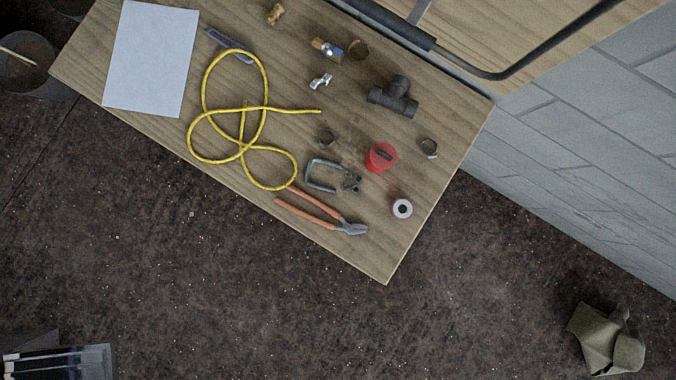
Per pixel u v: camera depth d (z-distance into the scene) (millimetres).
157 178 1846
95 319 1801
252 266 1816
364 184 1000
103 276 1815
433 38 746
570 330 1757
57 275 1816
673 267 1403
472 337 1790
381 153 848
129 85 1020
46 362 1463
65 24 1900
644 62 622
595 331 1681
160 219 1832
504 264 1812
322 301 1804
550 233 1821
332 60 1023
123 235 1828
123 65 1023
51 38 1895
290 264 1816
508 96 970
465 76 1004
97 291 1810
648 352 1782
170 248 1823
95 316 1802
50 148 1858
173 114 1013
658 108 699
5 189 1845
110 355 1478
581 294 1801
